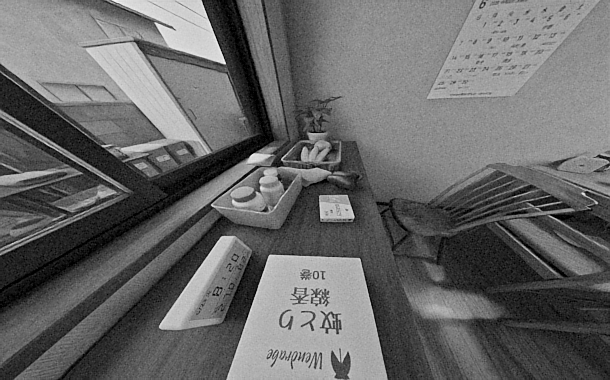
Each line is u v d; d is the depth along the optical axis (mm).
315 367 115
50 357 142
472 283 817
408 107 759
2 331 133
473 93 675
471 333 646
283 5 558
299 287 165
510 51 562
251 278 219
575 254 593
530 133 770
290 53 663
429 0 503
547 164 884
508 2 482
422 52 600
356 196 393
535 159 872
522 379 539
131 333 170
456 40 561
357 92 741
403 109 770
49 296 157
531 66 584
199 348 158
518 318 624
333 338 129
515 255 949
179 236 243
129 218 241
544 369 557
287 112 715
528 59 571
